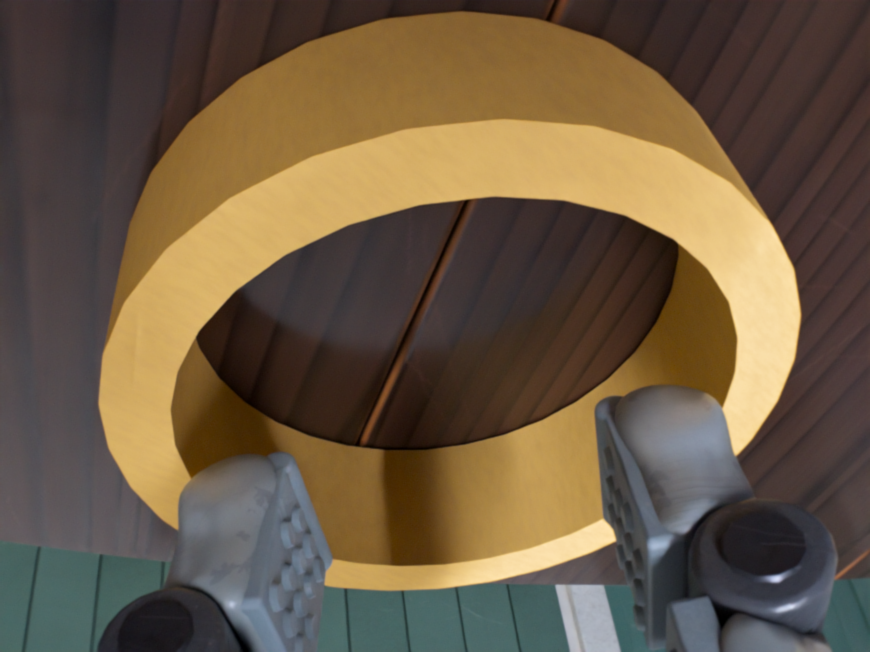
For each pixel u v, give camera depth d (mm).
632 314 133
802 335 143
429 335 131
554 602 1369
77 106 96
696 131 91
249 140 84
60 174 102
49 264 113
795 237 125
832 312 139
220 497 84
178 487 112
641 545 72
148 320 89
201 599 73
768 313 100
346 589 1271
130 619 71
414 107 78
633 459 78
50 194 104
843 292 136
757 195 118
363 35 91
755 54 100
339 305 125
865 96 106
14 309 118
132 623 71
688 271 121
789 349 105
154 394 98
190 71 95
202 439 119
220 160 86
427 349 134
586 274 126
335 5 91
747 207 87
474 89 80
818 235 125
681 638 60
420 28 90
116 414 100
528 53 87
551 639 1313
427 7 92
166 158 100
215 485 86
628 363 140
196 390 122
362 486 144
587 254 123
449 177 80
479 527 140
